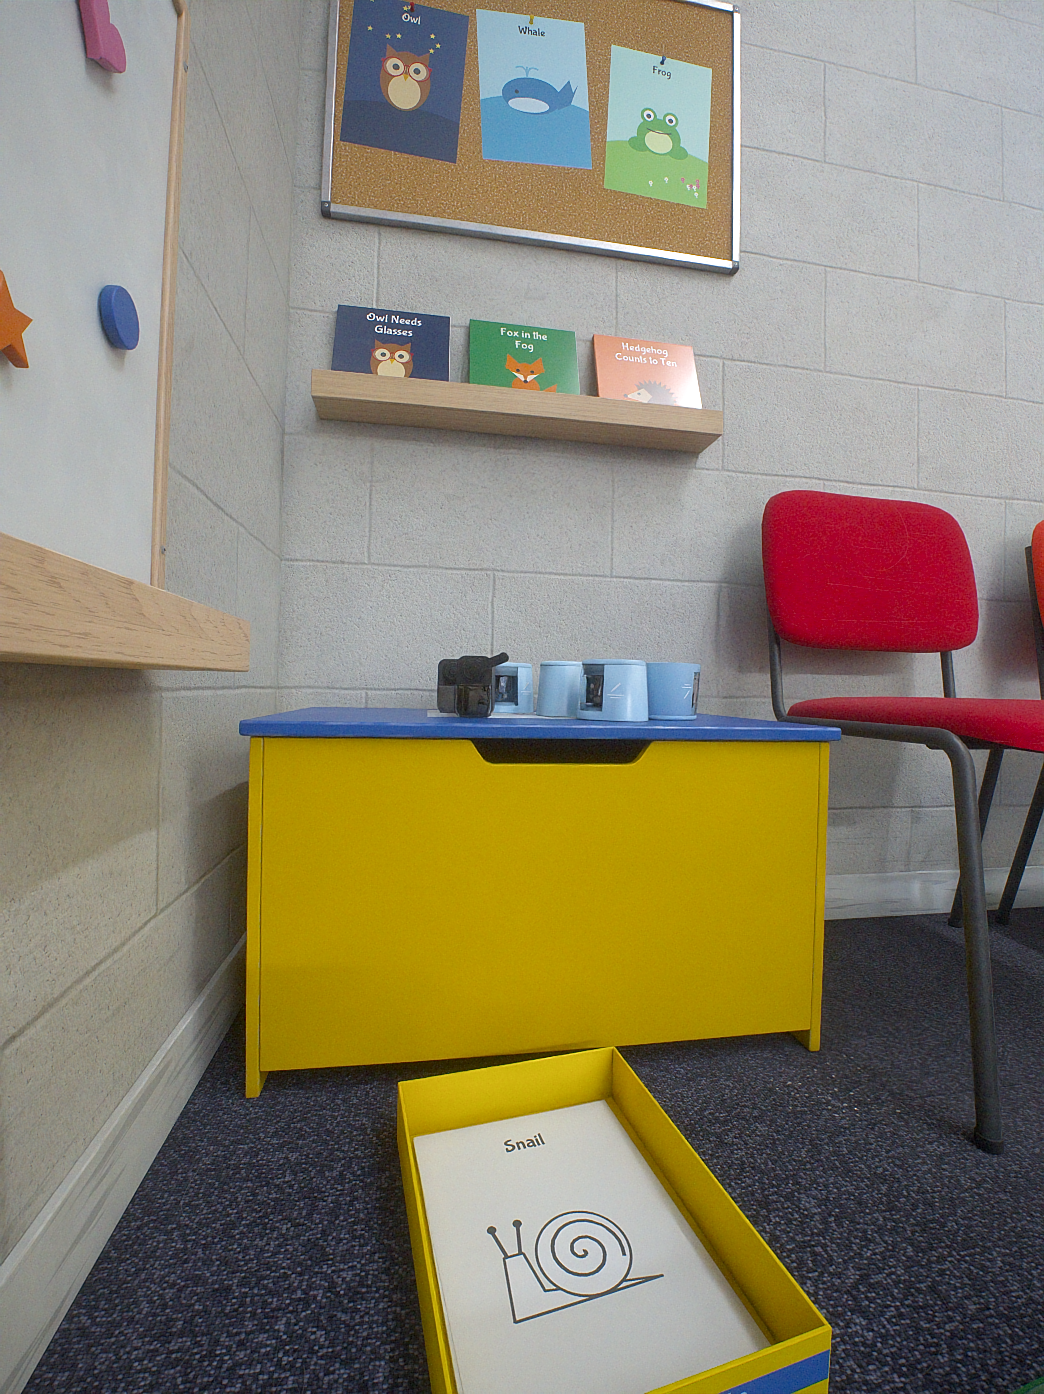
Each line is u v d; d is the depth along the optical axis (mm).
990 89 1287
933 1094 677
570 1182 540
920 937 1130
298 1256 467
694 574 1174
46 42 356
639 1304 428
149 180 500
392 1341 406
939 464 1264
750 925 744
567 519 1132
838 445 1224
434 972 682
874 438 1238
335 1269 457
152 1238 476
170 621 385
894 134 1246
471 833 688
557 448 1129
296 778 656
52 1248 397
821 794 759
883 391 1241
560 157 1115
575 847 708
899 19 1249
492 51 1093
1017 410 1297
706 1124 628
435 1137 592
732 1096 674
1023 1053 756
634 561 1154
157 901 587
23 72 338
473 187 1089
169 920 615
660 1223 498
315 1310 425
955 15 1272
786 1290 399
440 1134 596
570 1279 447
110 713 493
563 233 1117
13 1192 373
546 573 1126
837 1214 516
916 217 1255
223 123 695
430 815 680
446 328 1075
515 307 1115
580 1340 402
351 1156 574
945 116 1267
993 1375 384
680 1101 664
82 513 424
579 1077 654
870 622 1072
